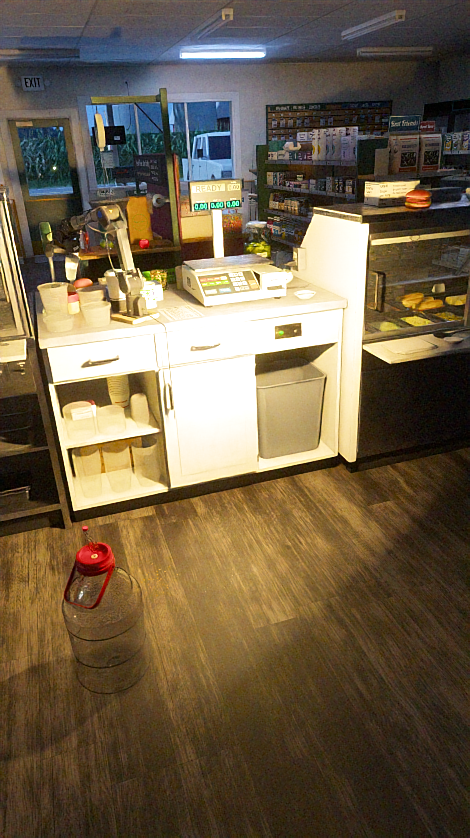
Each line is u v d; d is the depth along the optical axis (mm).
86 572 1672
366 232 2382
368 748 1611
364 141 4820
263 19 6209
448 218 2474
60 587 2267
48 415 2377
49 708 1776
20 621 2112
